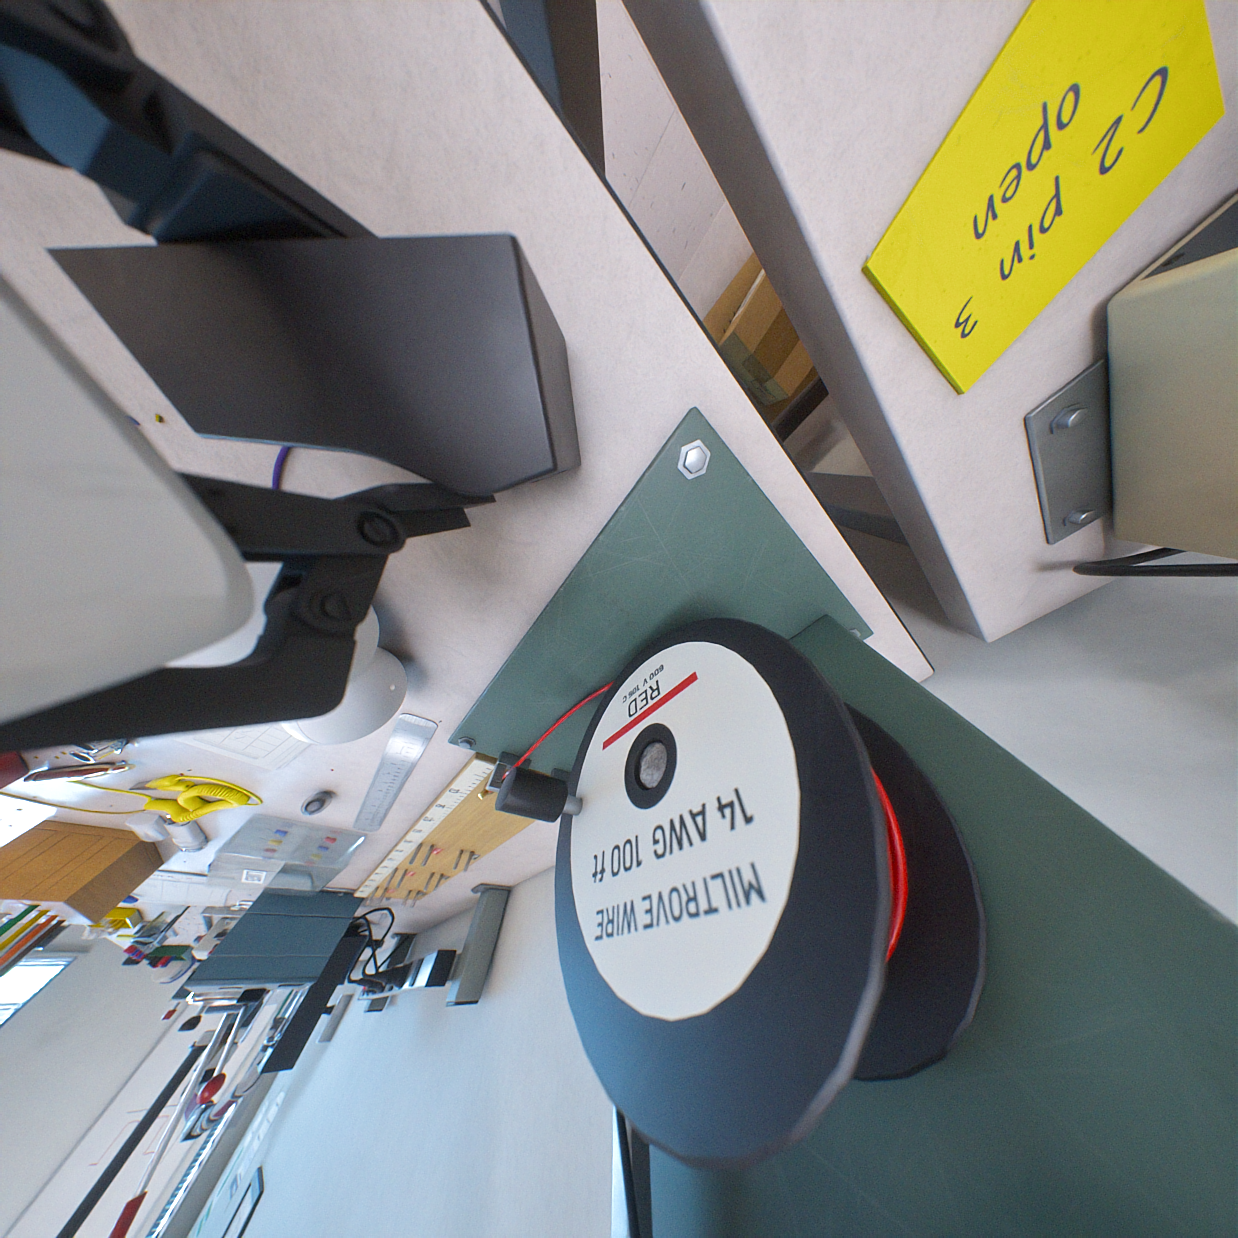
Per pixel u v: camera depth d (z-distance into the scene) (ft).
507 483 0.263
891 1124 0.250
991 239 0.302
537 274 0.308
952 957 0.254
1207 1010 0.188
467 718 0.740
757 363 1.247
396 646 0.615
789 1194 0.271
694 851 0.244
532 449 0.247
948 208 0.289
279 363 0.208
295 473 0.411
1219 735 0.454
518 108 0.251
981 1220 0.206
